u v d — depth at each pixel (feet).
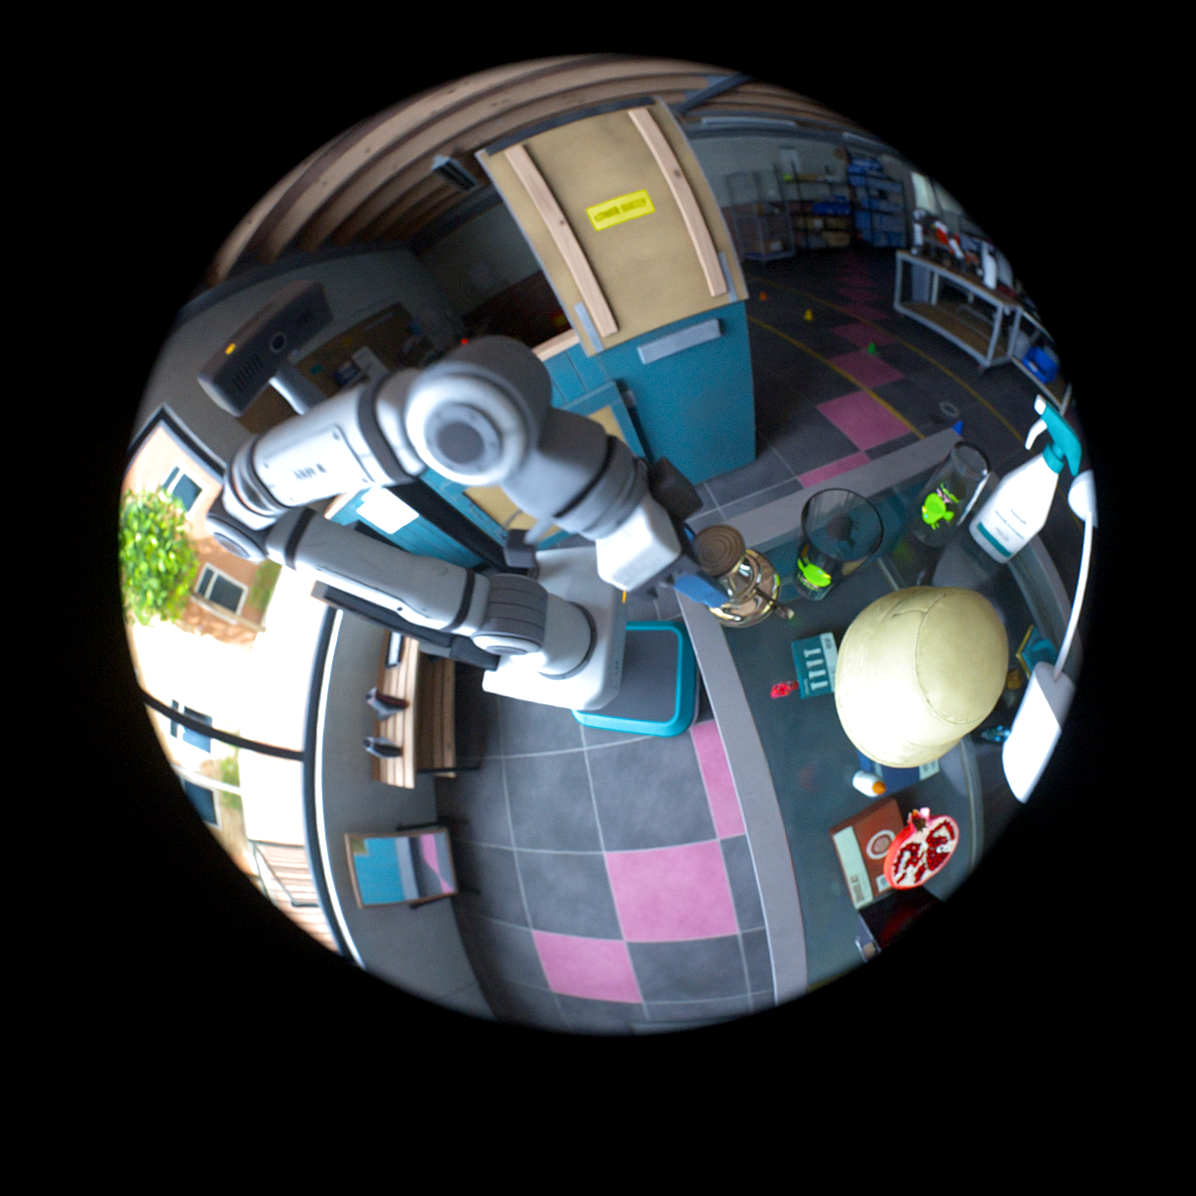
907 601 0.796
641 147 1.528
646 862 2.749
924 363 4.705
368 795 3.071
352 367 5.252
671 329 3.199
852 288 7.653
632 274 2.637
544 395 0.487
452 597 1.162
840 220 8.307
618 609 1.934
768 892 0.600
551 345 3.221
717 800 2.948
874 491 1.242
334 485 0.499
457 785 4.209
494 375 0.366
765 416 5.841
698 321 3.138
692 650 3.484
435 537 5.451
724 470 5.436
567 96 2.362
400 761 3.259
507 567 2.047
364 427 0.401
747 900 1.994
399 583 1.033
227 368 0.388
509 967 1.825
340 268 5.005
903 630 0.701
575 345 3.236
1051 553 1.677
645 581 0.604
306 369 4.155
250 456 0.415
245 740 1.744
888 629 0.789
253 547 0.635
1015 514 0.570
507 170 1.615
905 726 0.591
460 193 6.920
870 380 5.181
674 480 0.589
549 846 3.226
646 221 2.206
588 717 3.359
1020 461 2.561
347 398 0.405
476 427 0.394
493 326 12.056
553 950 2.065
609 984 1.473
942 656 0.544
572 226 2.205
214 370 0.349
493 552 1.908
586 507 0.537
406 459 0.463
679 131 1.330
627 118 1.214
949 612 0.589
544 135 1.336
